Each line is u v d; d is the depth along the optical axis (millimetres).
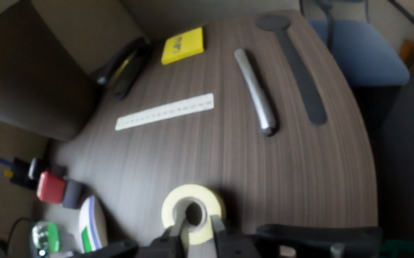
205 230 118
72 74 262
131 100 269
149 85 267
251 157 151
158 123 218
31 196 299
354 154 107
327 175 113
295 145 138
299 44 187
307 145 132
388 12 311
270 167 139
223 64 222
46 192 166
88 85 306
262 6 666
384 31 446
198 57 251
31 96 188
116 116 267
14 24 116
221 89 202
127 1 685
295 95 159
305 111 147
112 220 176
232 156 159
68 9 413
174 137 197
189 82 231
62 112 252
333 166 113
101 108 305
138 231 157
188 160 176
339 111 130
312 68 163
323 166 118
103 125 273
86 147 268
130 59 289
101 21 588
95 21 556
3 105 148
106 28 622
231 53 227
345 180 102
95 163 237
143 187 181
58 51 228
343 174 105
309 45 179
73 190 209
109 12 625
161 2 705
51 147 357
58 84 232
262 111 153
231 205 137
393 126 513
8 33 111
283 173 131
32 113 202
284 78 174
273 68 186
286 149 140
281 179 130
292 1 590
